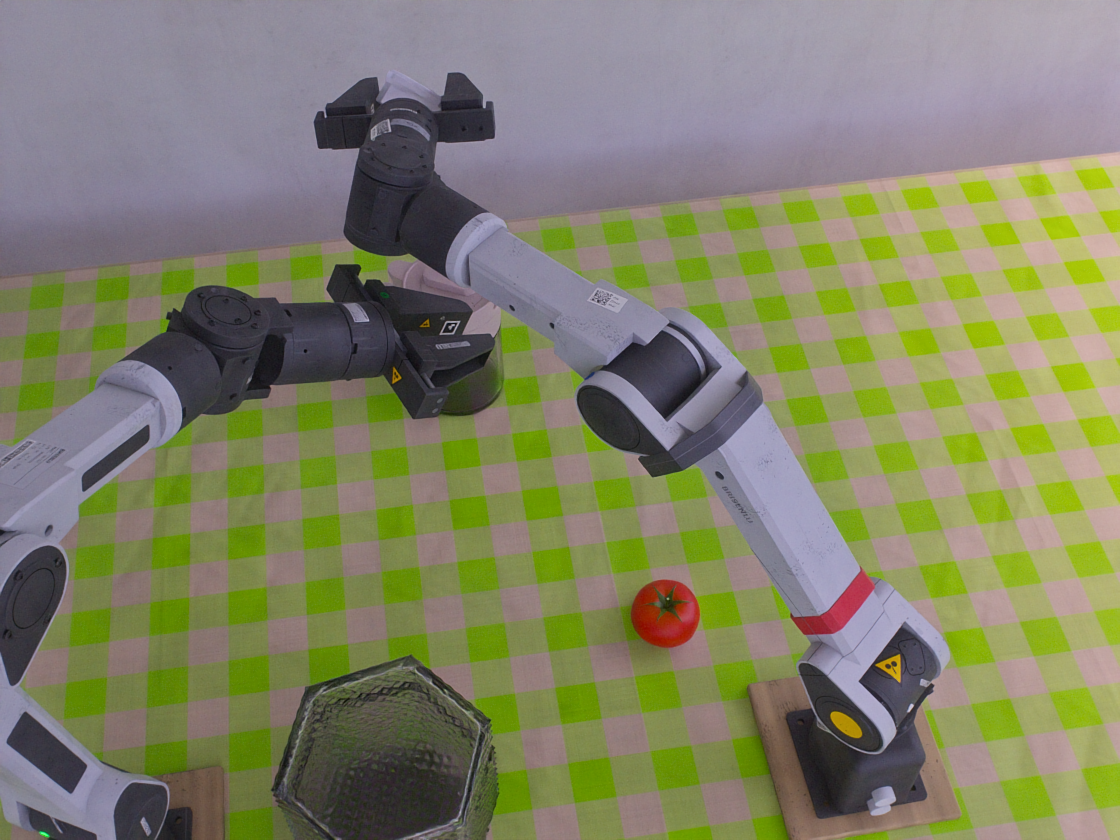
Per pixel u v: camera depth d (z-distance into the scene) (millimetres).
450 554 1200
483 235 956
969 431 1281
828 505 1230
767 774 1071
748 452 887
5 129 1391
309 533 1215
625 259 1426
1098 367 1329
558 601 1170
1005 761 1077
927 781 1057
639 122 1524
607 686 1120
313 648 1143
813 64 1499
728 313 1377
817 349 1346
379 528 1218
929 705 1107
